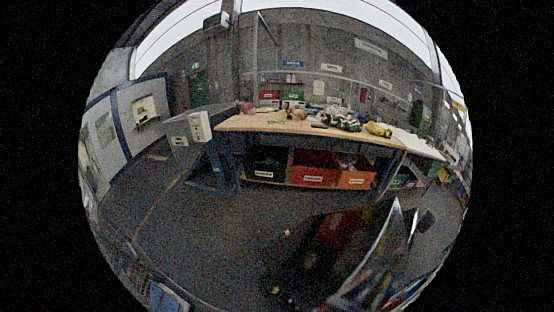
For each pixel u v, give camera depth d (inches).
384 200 14.22
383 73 82.58
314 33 79.13
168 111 129.42
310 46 90.21
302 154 61.23
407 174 38.44
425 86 55.17
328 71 103.21
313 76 110.17
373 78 91.65
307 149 59.29
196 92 141.46
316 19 65.52
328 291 5.31
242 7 62.25
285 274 11.05
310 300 5.04
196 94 143.30
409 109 91.67
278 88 124.55
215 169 45.22
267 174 51.76
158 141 120.63
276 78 118.20
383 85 91.28
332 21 62.27
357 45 73.91
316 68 104.22
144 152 96.97
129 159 71.88
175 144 46.39
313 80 112.77
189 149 46.34
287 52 98.80
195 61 108.65
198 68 115.23
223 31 74.03
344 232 14.55
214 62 110.88
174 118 47.70
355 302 3.81
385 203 13.21
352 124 32.60
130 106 60.02
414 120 88.04
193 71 117.56
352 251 9.20
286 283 8.98
